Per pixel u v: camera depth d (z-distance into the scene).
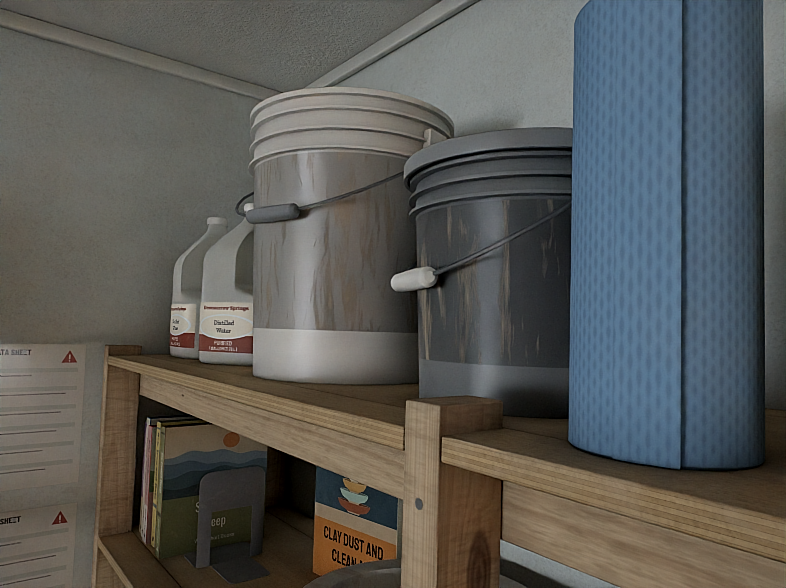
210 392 0.726
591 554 0.368
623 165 0.333
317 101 0.730
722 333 0.313
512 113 0.913
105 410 1.174
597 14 0.355
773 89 0.622
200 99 1.359
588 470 0.303
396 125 0.741
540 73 0.874
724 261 0.315
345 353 0.720
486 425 0.419
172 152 1.316
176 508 1.079
